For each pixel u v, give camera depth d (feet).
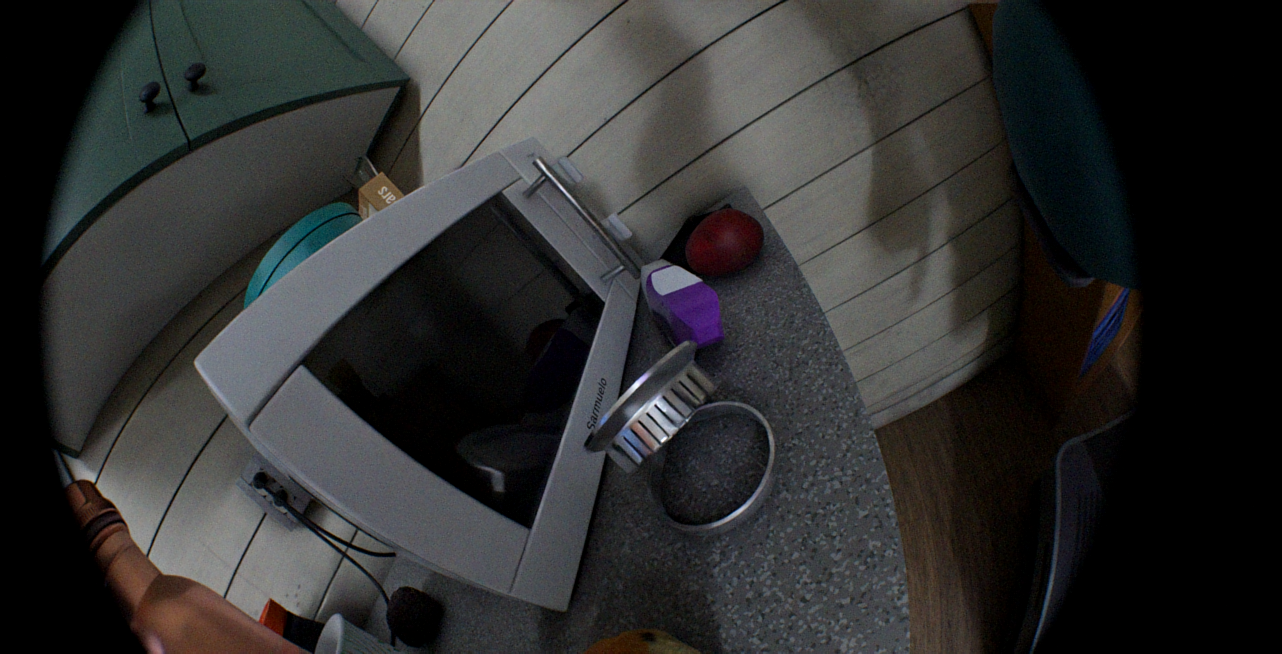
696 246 1.070
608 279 1.241
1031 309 1.060
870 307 1.872
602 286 1.241
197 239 0.778
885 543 0.294
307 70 0.935
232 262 1.175
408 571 1.112
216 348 0.288
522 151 1.249
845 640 0.225
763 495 0.502
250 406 0.310
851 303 1.900
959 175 1.116
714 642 0.358
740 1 1.061
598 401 0.933
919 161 1.206
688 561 0.521
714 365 0.887
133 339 0.486
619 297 1.305
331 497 0.356
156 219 0.452
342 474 0.386
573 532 0.658
